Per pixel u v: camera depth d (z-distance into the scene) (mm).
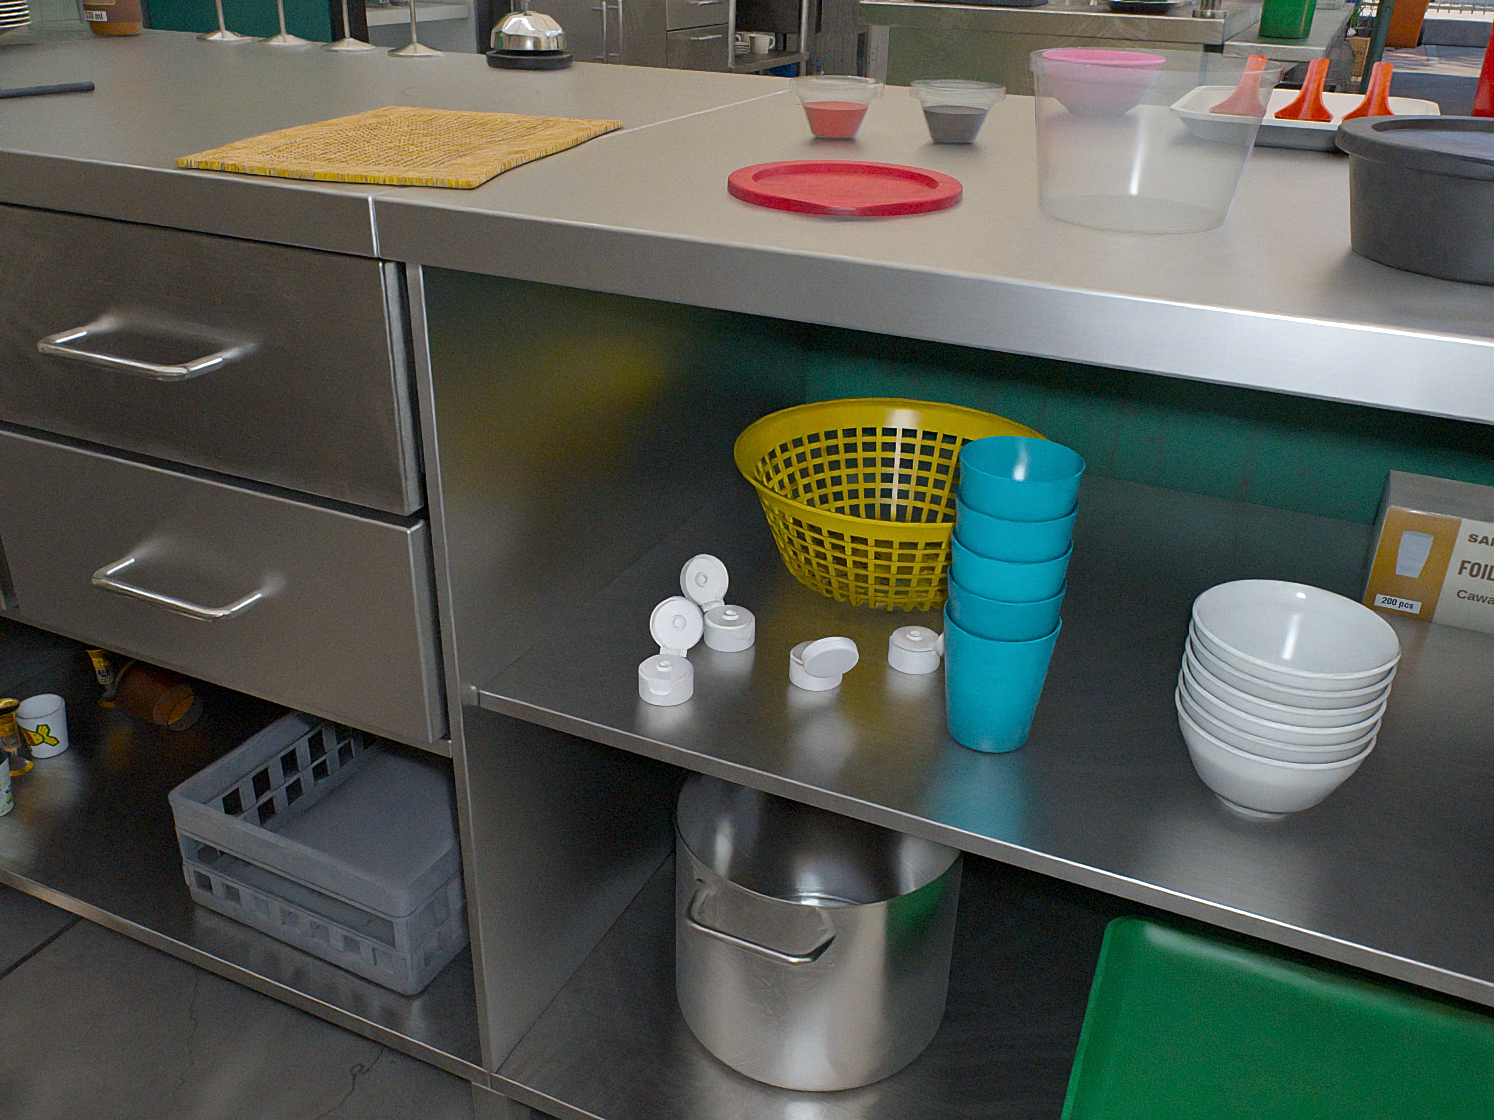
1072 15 2198
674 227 649
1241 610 808
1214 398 1196
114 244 818
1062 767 829
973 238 643
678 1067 1048
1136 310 556
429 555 873
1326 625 796
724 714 875
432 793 1358
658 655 902
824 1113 1011
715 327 1129
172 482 886
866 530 943
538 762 997
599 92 1130
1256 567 1097
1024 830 770
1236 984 1102
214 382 830
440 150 816
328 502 845
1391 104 1048
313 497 851
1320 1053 1036
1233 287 567
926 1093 1031
